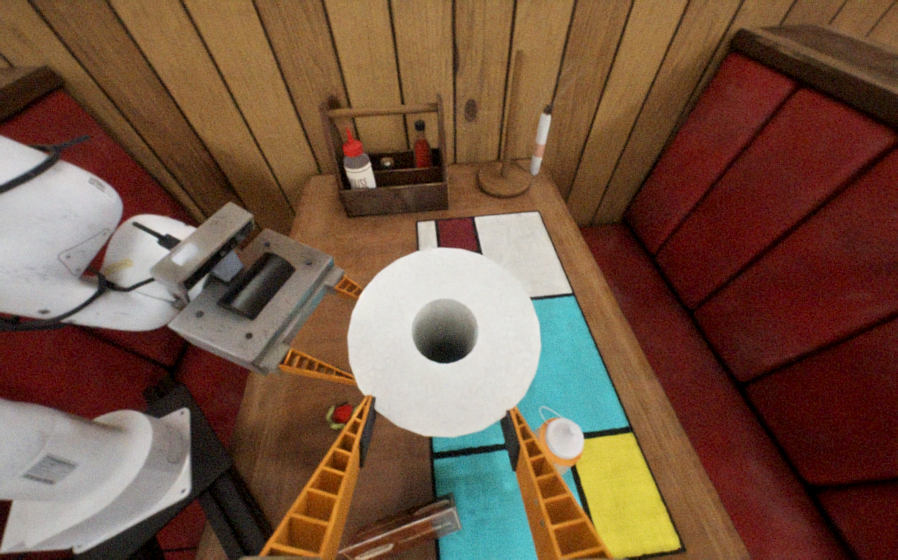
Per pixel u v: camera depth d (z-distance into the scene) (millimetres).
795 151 682
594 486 464
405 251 765
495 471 478
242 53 724
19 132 625
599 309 656
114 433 384
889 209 552
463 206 867
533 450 153
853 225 598
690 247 949
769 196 735
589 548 114
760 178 752
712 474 721
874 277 574
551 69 825
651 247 1105
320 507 119
